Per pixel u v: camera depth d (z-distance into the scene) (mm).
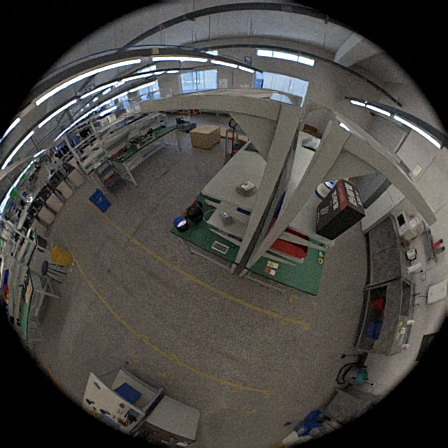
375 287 1267
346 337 1149
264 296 1652
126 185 2723
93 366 654
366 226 2058
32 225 1309
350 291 1580
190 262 1885
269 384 909
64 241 1857
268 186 354
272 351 1223
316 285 1012
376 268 1463
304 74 2508
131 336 1214
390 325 568
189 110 5808
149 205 2416
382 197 1661
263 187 366
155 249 1962
